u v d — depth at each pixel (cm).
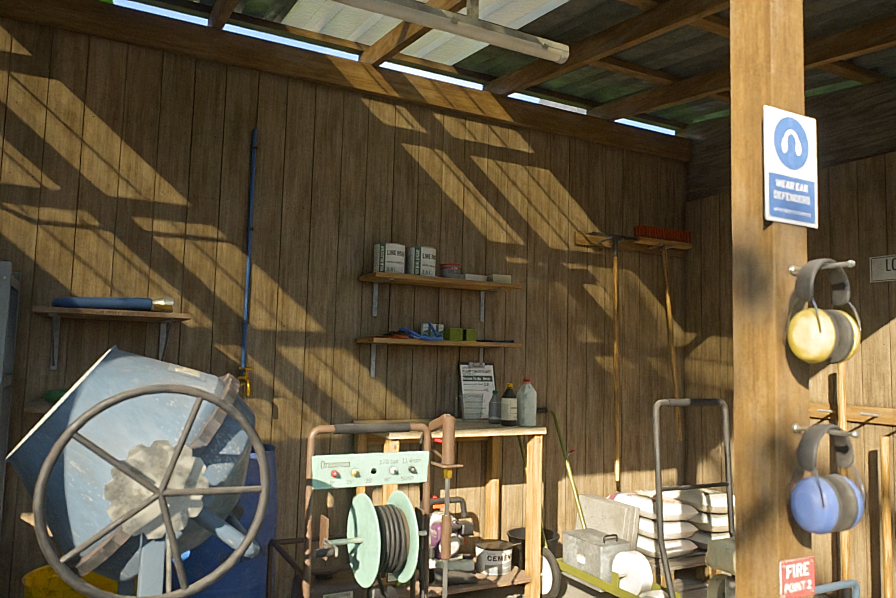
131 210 307.6
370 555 200.1
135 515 153.2
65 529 173.3
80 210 298.1
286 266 338.6
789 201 132.0
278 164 339.9
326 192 350.5
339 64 353.3
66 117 297.9
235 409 158.5
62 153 296.3
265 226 335.0
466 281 355.5
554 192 417.9
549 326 410.0
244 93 334.3
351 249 354.8
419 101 373.7
